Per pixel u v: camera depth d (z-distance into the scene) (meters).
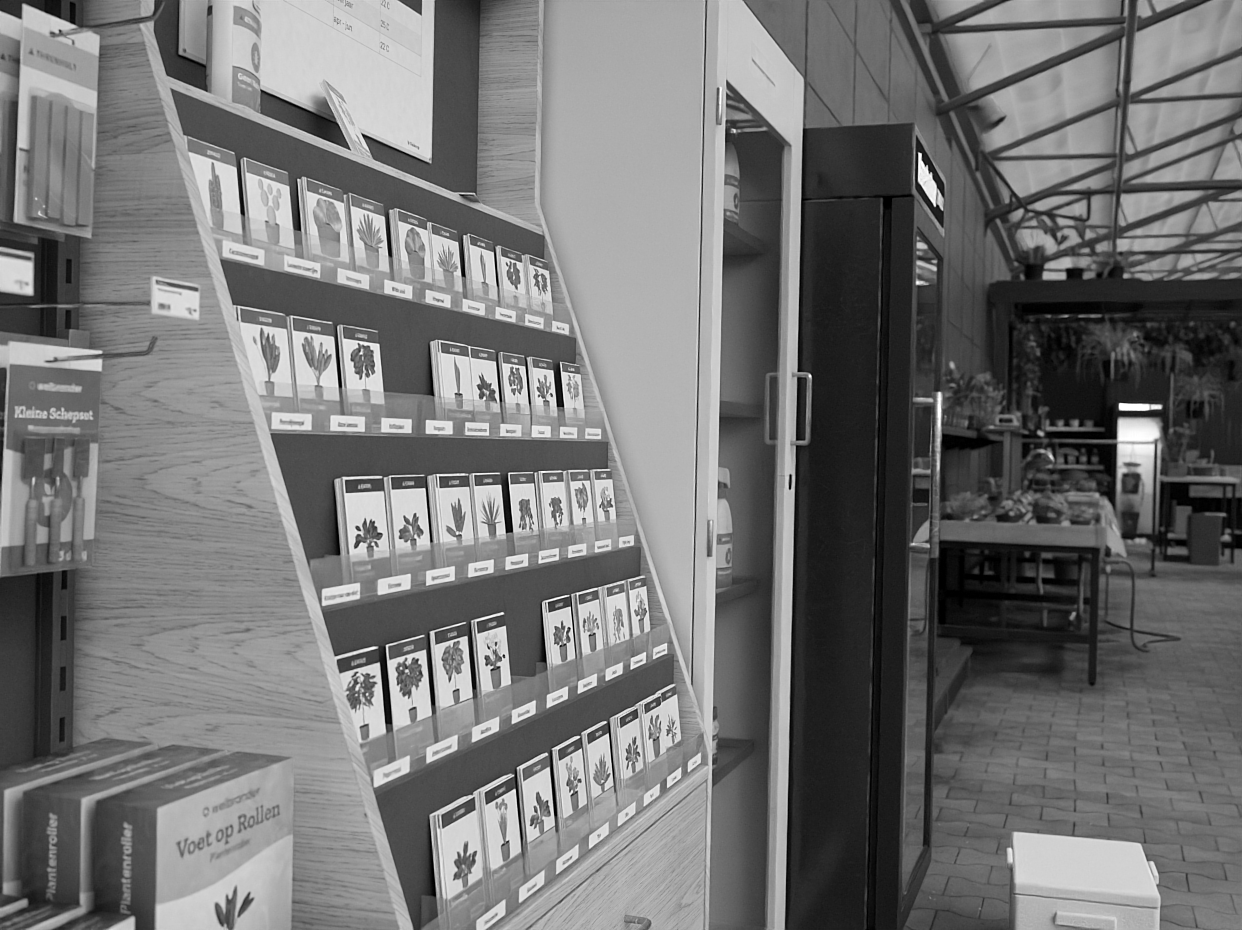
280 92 1.721
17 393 1.121
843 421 2.794
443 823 1.380
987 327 13.029
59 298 1.306
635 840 1.821
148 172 1.316
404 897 1.331
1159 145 11.977
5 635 1.278
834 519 2.801
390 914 1.234
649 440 2.218
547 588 1.817
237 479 1.285
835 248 2.797
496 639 1.636
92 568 1.342
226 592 1.290
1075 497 8.398
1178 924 3.248
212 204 1.372
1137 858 3.003
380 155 1.973
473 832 1.441
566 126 2.262
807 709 2.823
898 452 2.757
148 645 1.320
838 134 2.794
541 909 1.504
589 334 2.251
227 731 1.290
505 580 1.687
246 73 1.501
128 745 1.232
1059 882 2.824
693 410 2.192
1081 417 17.445
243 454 1.283
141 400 1.321
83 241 1.343
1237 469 16.826
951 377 7.755
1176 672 7.027
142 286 1.320
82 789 1.077
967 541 6.728
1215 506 16.926
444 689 1.503
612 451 2.202
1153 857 3.785
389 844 1.300
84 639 1.345
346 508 1.407
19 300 1.284
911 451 2.791
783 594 2.729
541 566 1.806
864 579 2.782
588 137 2.250
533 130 2.244
